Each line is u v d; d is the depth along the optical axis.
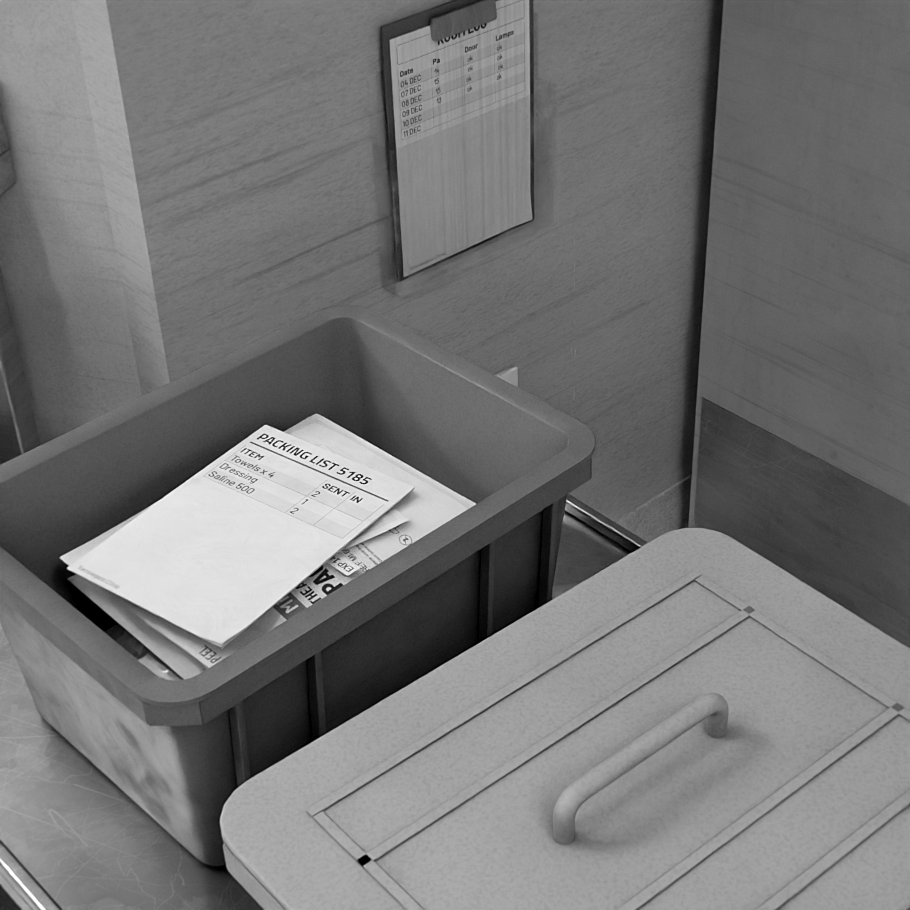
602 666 1.001
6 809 1.194
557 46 2.013
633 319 2.365
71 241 1.795
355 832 0.900
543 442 1.233
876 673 0.990
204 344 1.833
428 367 1.302
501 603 1.231
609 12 2.050
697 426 2.502
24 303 1.868
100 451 1.232
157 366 1.829
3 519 1.192
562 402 2.335
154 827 1.176
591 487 2.478
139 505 1.276
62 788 1.209
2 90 1.706
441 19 1.835
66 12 1.628
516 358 2.221
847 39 1.992
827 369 2.247
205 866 1.146
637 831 0.895
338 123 1.827
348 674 1.128
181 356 1.818
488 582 1.181
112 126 1.665
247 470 1.248
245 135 1.746
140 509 1.278
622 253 2.280
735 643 1.014
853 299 2.159
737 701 0.974
